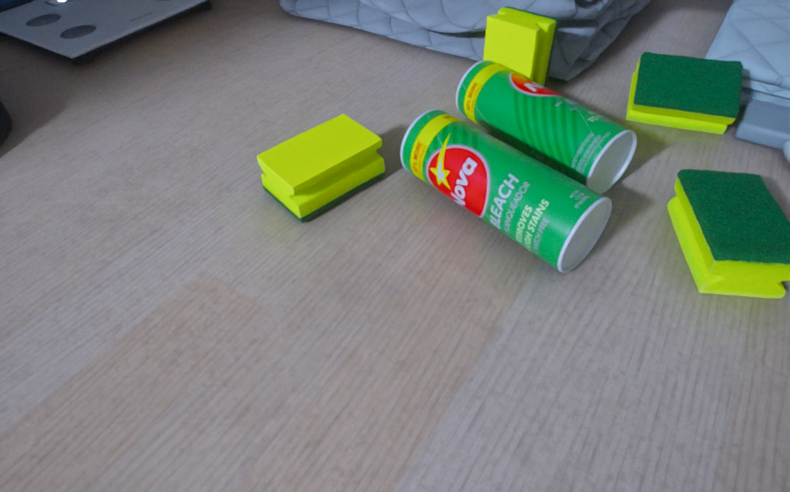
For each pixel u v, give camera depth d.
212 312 0.377
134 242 0.437
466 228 0.434
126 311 0.381
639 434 0.298
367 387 0.328
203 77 0.665
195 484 0.286
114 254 0.427
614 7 0.633
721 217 0.371
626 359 0.335
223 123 0.576
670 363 0.331
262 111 0.593
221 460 0.296
